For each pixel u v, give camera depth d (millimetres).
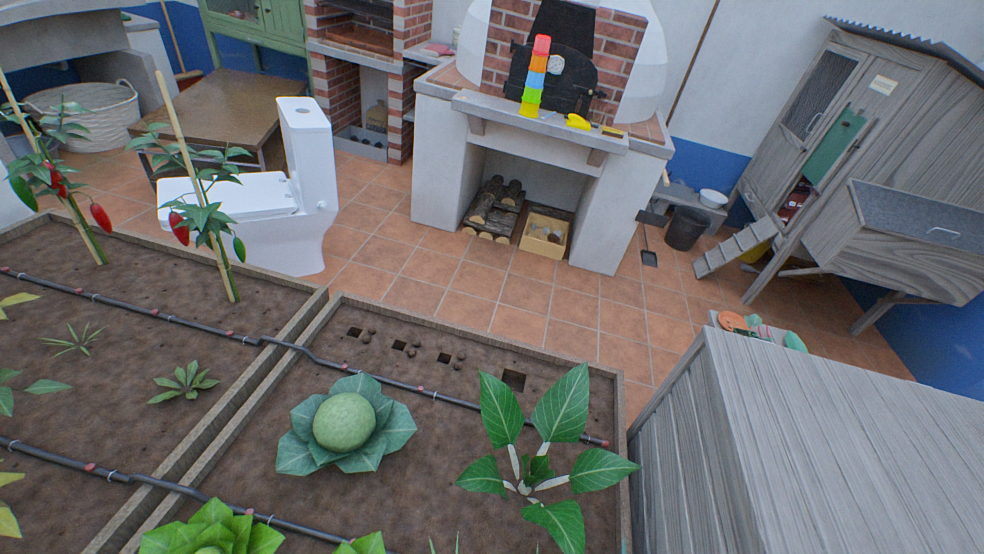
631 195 2334
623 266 2840
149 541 834
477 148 2710
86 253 1478
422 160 2450
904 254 2026
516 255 2689
